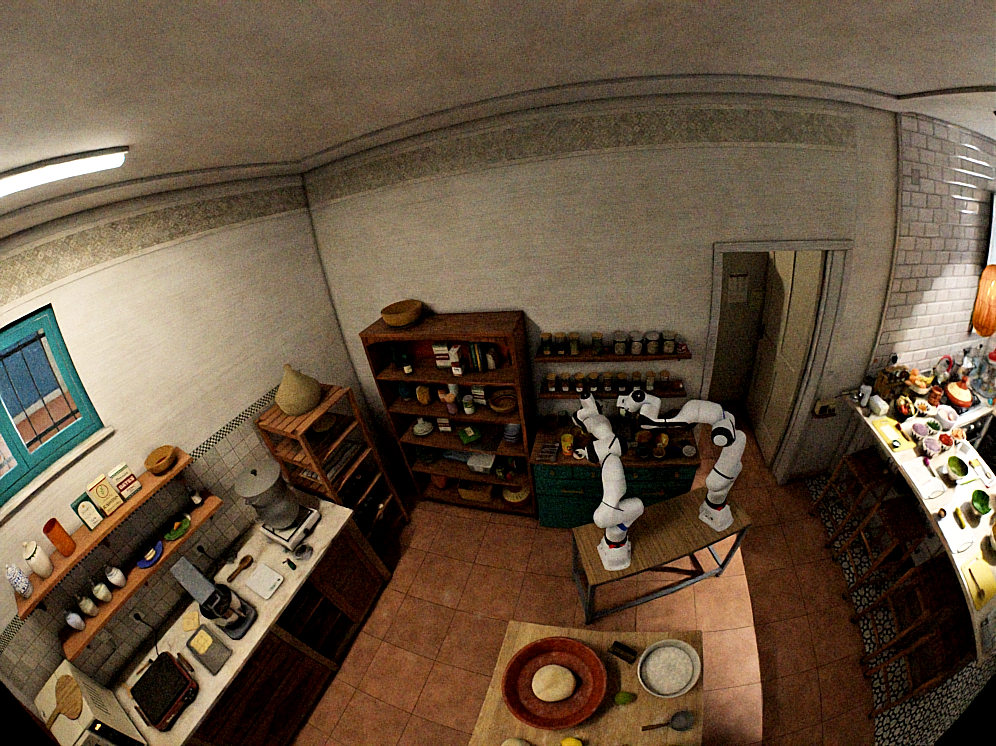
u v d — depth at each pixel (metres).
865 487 1.158
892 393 1.319
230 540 1.408
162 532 1.000
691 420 1.403
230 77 0.596
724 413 1.344
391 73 0.932
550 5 0.631
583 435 2.077
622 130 1.613
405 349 2.542
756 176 1.469
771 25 0.590
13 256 0.472
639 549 1.431
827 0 0.367
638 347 1.898
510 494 2.515
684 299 1.838
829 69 0.784
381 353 2.400
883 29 0.353
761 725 0.512
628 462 1.848
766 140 1.377
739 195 1.539
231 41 0.454
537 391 2.353
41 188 0.441
